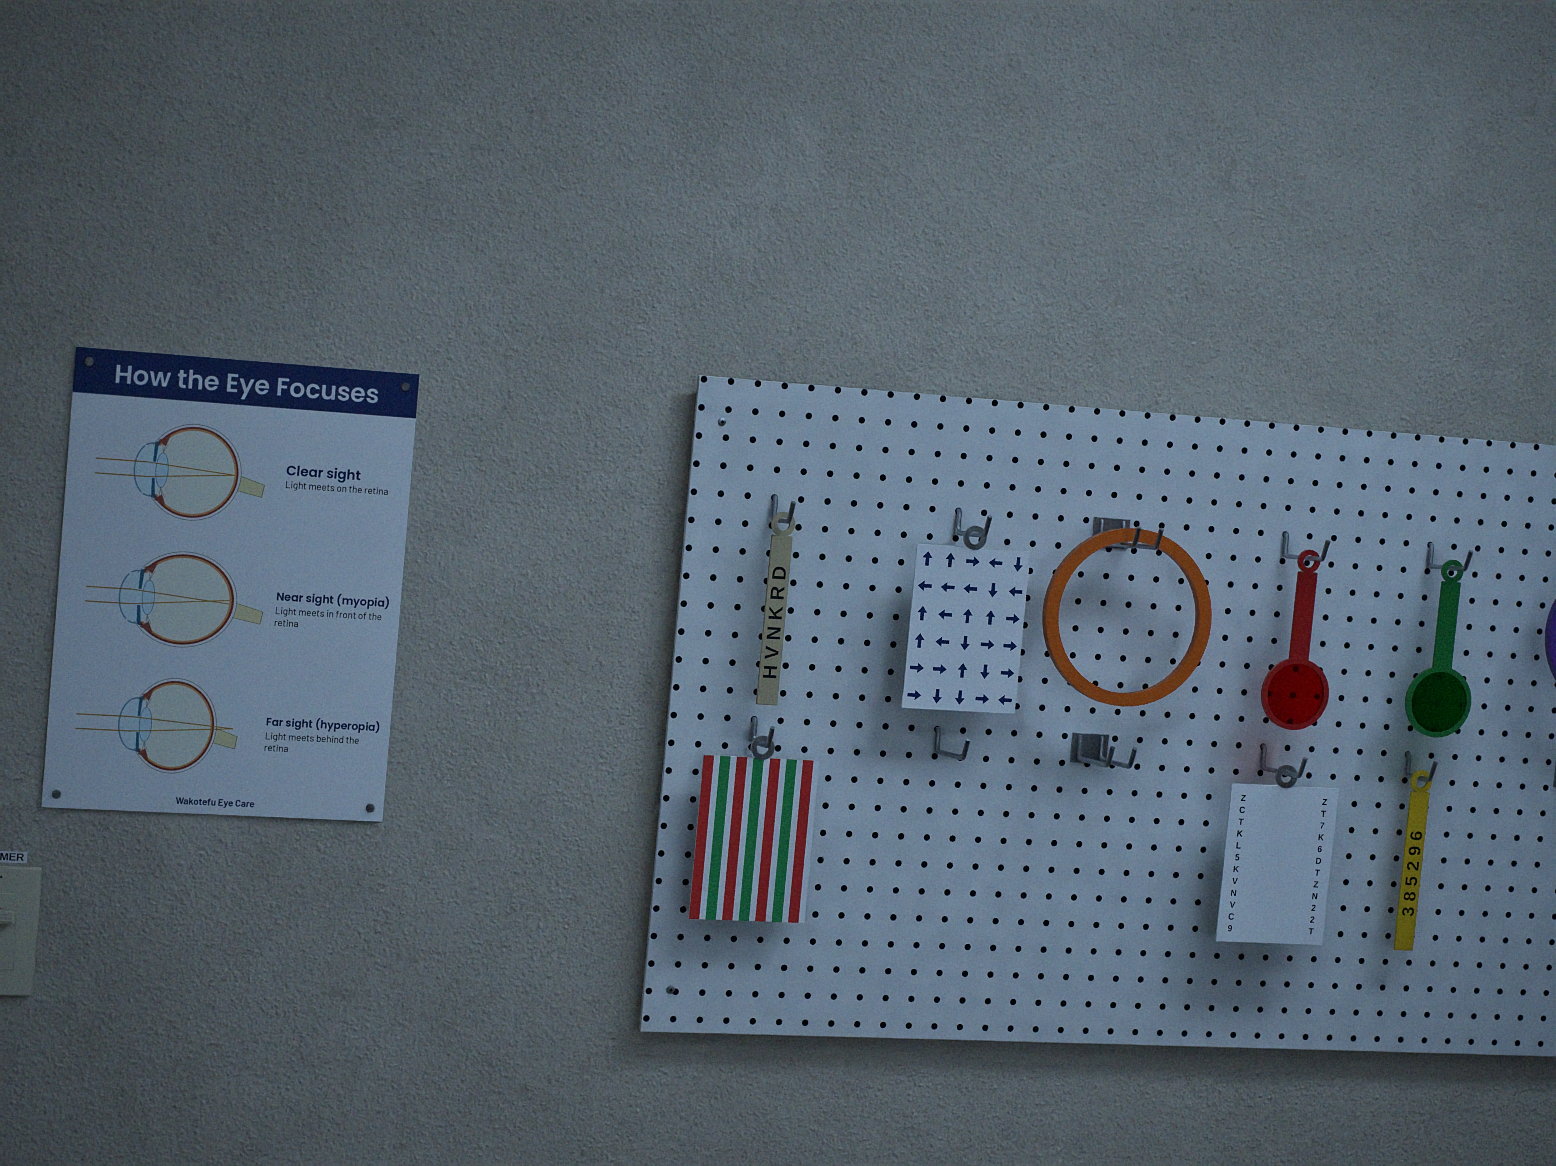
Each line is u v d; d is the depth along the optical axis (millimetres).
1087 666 3491
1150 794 3525
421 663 3328
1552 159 3600
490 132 3292
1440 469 3576
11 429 3199
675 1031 3412
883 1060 3501
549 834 3380
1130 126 3469
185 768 3271
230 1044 3315
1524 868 3651
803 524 3393
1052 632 3405
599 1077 3420
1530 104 3587
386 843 3337
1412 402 3586
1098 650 3493
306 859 3317
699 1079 3449
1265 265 3524
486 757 3355
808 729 3417
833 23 3373
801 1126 3484
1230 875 3495
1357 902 3602
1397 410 3582
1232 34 3488
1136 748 3425
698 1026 3418
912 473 3418
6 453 3200
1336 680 3568
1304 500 3537
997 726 3471
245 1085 3324
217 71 3216
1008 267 3449
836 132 3386
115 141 3197
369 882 3336
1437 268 3577
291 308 3258
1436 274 3578
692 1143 3454
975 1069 3530
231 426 3250
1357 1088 3651
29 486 3209
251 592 3271
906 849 3458
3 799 3232
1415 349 3580
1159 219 3488
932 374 3439
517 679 3355
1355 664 3572
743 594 3384
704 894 3369
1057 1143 3563
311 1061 3339
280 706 3290
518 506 3337
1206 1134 3609
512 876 3375
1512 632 3618
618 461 3360
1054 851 3502
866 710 3431
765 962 3430
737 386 3360
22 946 3245
